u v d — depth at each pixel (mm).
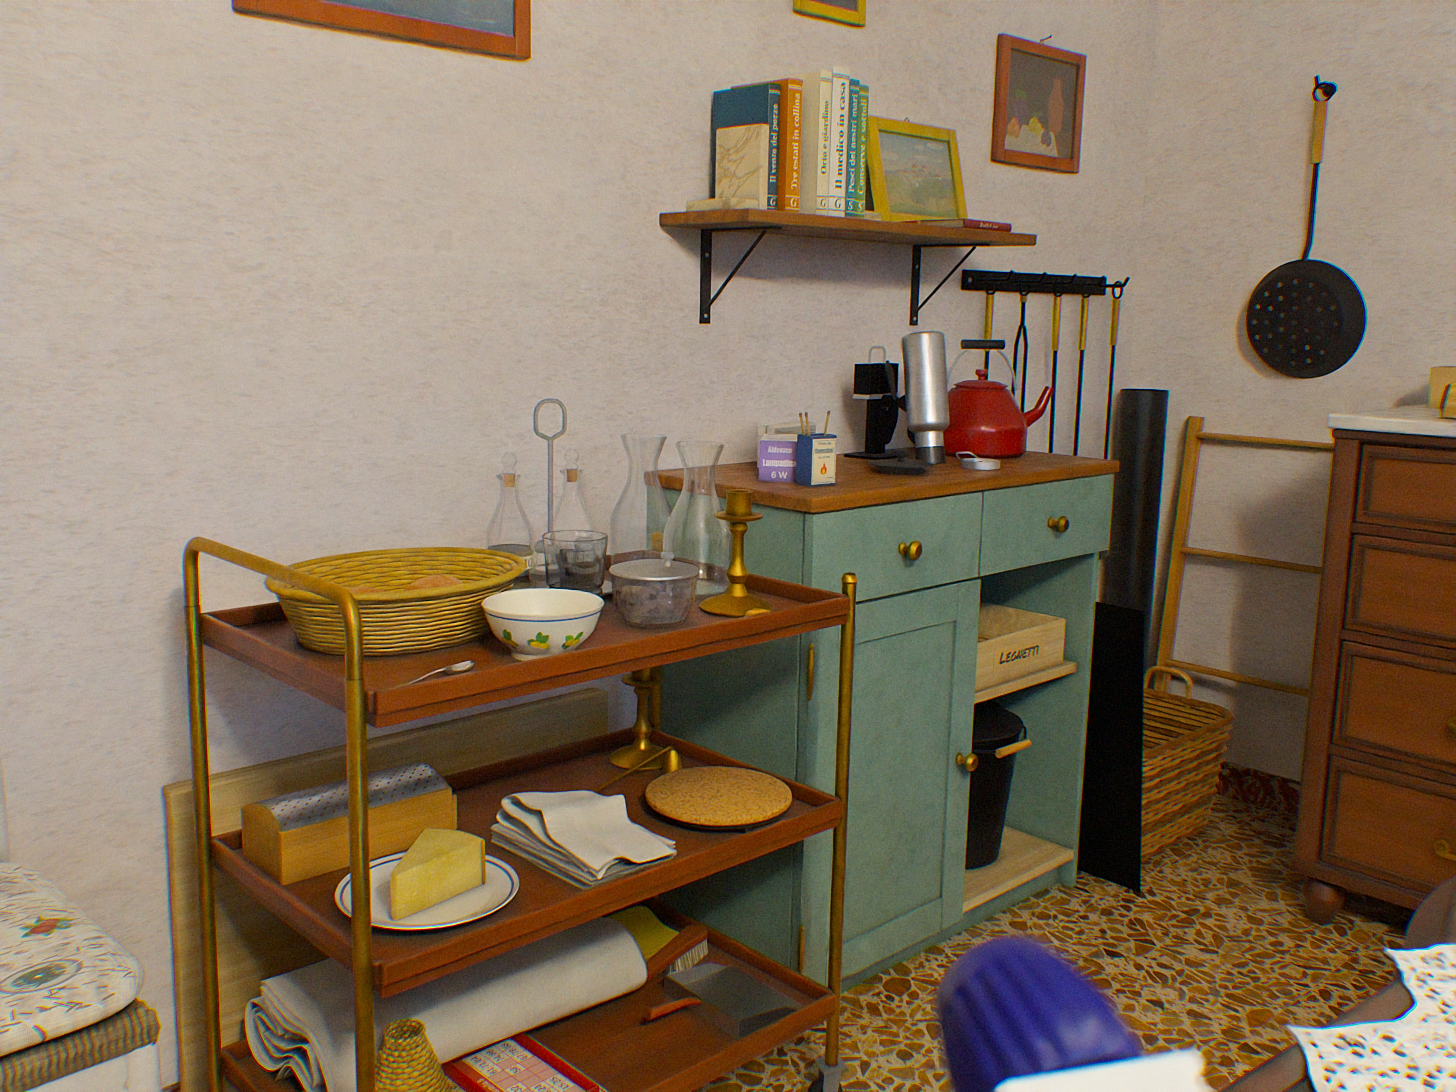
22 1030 1076
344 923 1384
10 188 1423
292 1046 1529
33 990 1115
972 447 2339
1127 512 2969
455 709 1274
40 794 1530
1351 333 2665
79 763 1555
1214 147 2877
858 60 2303
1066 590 2445
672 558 1562
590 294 1974
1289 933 2338
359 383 1735
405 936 1359
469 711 1927
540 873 1515
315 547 1724
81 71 1455
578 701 2019
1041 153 2697
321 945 1352
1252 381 2868
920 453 2252
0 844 1394
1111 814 2500
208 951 1539
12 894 1291
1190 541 3010
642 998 1766
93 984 1132
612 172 1971
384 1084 1404
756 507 1907
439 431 1828
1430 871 2213
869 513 1909
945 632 2088
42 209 1447
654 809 1663
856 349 2404
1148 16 2922
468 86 1786
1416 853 2226
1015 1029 110
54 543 1503
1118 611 2392
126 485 1549
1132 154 2954
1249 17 2794
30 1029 1080
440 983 1578
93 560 1535
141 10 1489
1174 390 3002
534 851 1534
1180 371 2987
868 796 2009
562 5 1871
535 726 1969
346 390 1724
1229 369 2903
